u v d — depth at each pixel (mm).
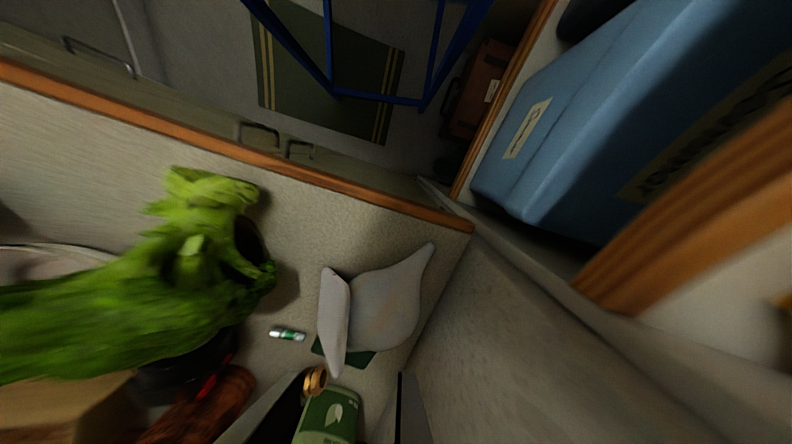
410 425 70
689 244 114
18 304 140
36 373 144
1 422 272
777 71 198
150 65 906
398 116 969
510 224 378
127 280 142
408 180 740
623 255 131
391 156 1039
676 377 110
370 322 186
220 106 974
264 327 307
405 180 701
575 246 369
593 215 242
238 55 904
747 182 109
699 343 137
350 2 834
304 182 224
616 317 130
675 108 204
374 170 670
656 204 127
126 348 144
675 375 111
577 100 228
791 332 130
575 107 227
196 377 255
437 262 261
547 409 123
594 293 137
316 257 260
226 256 207
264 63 905
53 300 131
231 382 318
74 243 253
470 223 242
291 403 90
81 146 216
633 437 96
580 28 328
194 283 172
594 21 315
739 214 108
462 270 248
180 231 175
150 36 896
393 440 312
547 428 122
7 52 345
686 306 127
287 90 936
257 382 350
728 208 110
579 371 113
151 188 229
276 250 257
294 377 96
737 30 189
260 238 250
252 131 533
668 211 122
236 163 217
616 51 214
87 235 250
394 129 991
